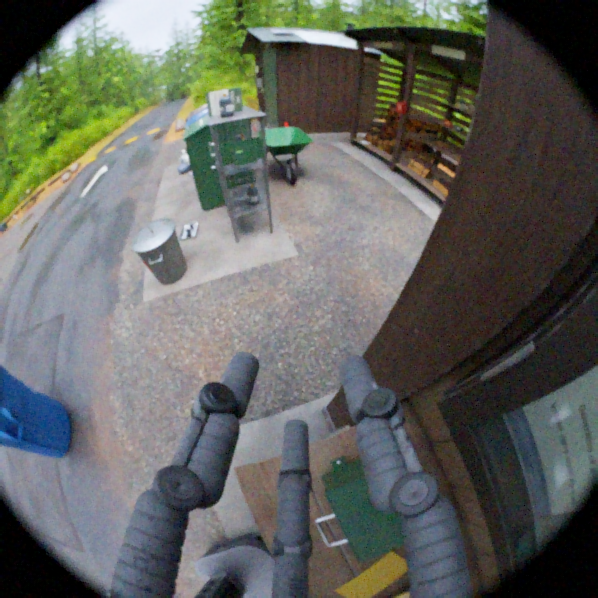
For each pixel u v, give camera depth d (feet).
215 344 5.049
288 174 8.806
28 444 1.714
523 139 0.278
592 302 0.170
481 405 0.537
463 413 0.625
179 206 8.444
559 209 0.263
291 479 0.315
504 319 0.538
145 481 3.085
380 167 10.613
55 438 2.644
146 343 4.994
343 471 1.120
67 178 15.565
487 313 0.607
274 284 6.027
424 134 8.956
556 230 0.292
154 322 5.346
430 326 0.927
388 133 12.043
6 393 1.585
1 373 1.663
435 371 0.946
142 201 9.117
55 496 1.904
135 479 3.060
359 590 0.595
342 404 2.694
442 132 9.026
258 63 11.447
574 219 0.225
